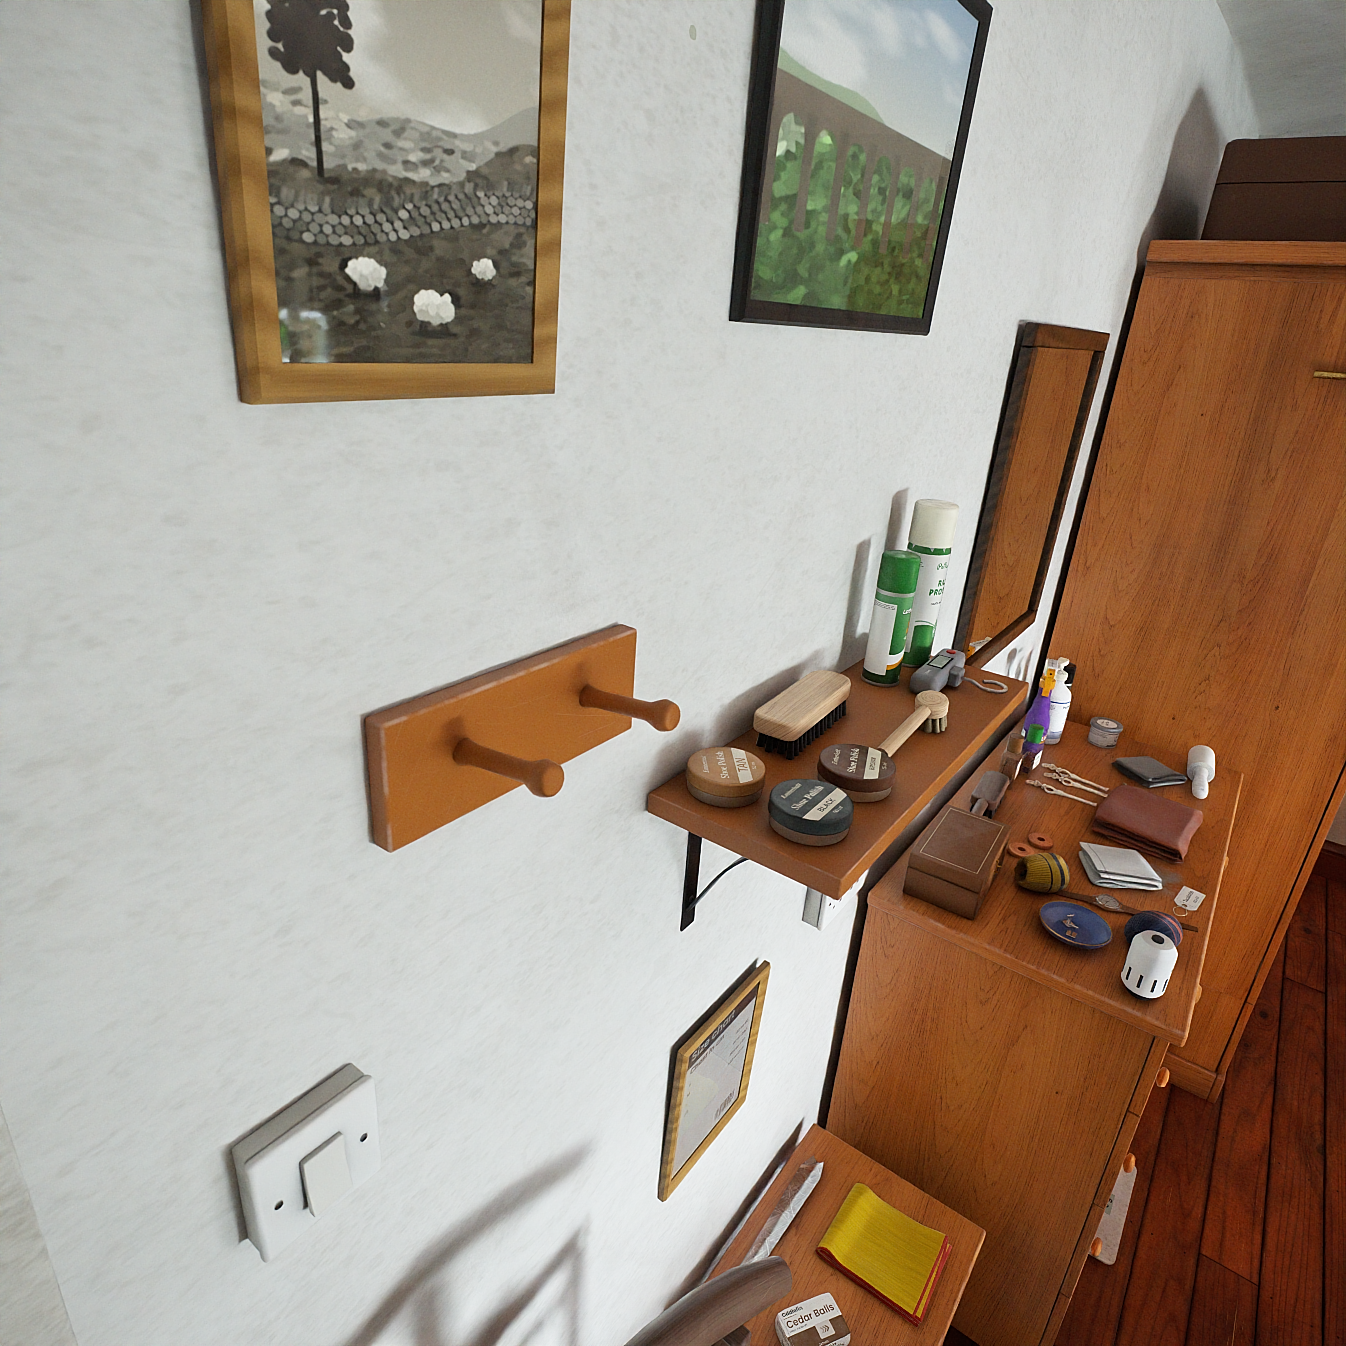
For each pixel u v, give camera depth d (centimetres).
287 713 45.9
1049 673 182.9
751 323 71.4
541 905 70.2
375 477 46.3
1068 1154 135.2
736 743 89.2
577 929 75.8
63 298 32.9
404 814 52.5
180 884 43.6
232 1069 49.5
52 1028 40.4
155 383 36.3
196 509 39.1
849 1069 157.6
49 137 31.2
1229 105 222.6
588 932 77.4
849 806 74.0
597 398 58.8
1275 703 191.6
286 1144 51.3
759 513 81.5
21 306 31.9
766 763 85.6
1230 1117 220.1
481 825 61.3
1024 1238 144.6
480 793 57.6
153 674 39.6
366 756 51.1
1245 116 248.3
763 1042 126.5
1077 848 159.2
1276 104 249.2
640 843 80.6
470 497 52.1
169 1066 46.1
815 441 86.7
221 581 41.0
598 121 52.0
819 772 81.6
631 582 67.9
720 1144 123.6
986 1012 137.0
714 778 76.9
